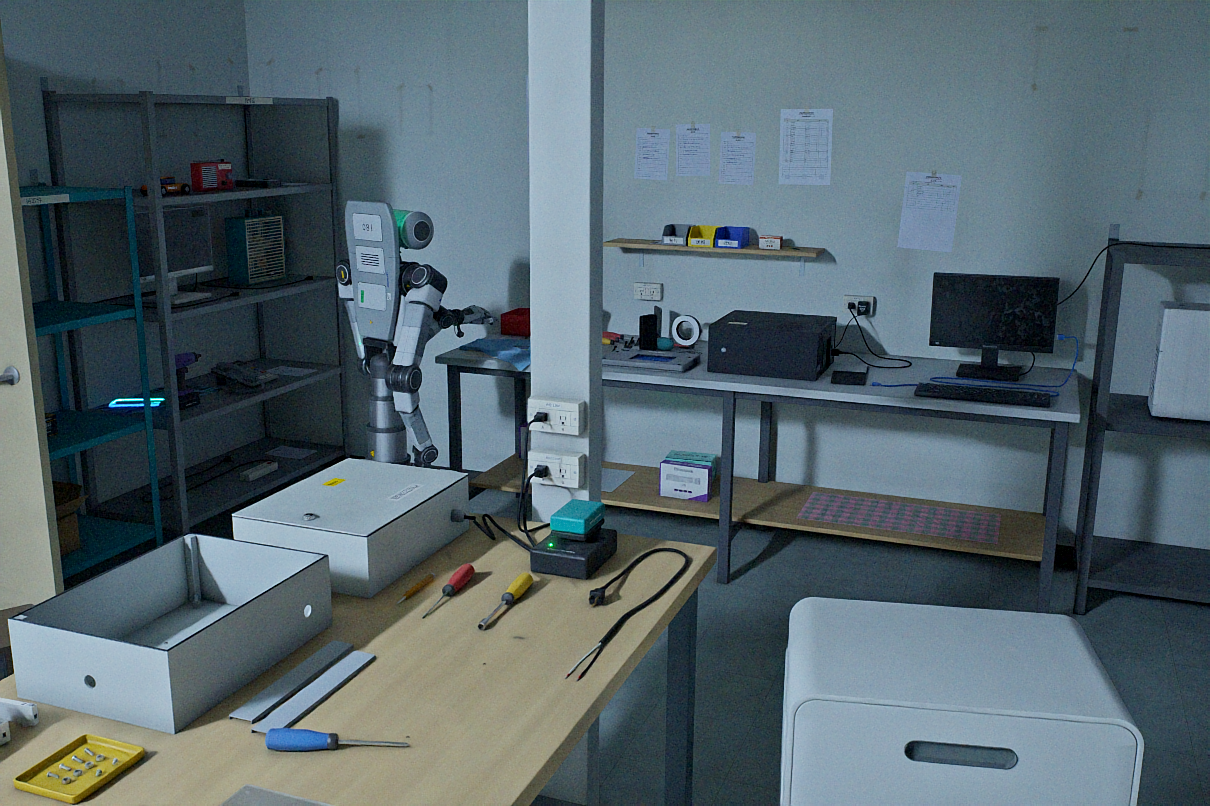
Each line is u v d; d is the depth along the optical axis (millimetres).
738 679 3653
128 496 4909
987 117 4360
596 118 2387
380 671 1860
